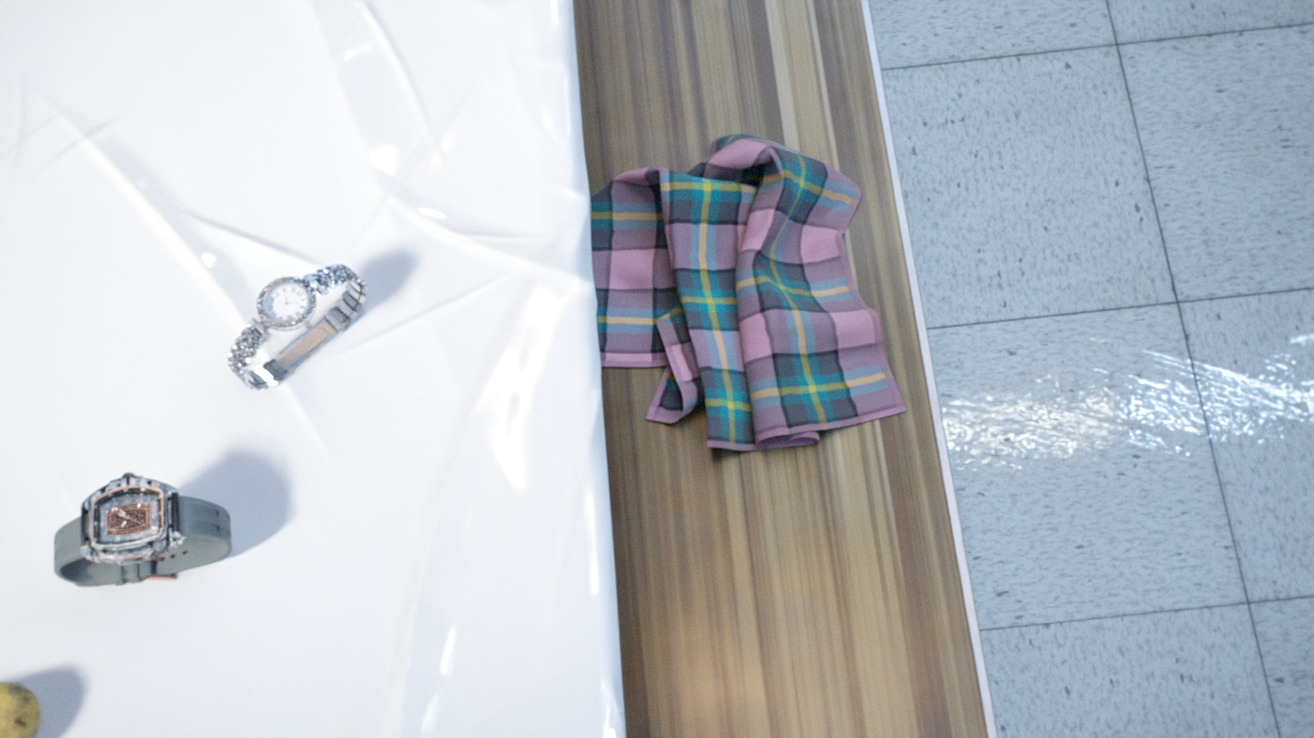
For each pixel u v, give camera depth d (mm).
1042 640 1897
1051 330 2052
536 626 1116
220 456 1189
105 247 1264
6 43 1347
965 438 2002
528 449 1167
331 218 1263
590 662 1099
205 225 1266
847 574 1459
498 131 1276
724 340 1536
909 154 2165
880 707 1411
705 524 1486
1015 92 2193
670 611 1455
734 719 1414
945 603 1444
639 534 1485
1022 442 1995
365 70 1315
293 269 1246
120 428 1202
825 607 1449
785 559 1468
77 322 1239
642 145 1649
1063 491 1968
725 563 1470
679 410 1528
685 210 1562
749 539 1478
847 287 1571
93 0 1359
